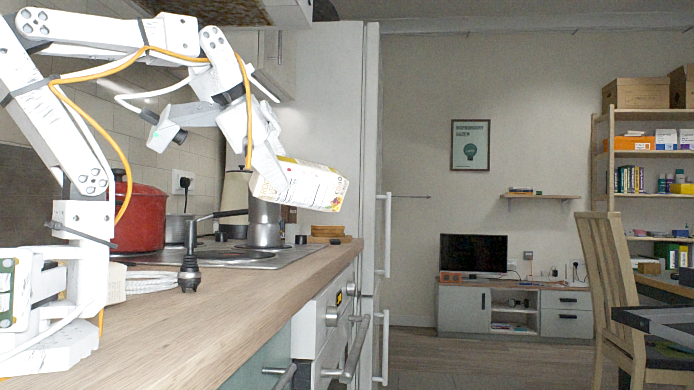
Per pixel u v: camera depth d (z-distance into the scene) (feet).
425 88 14.101
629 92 12.347
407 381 9.344
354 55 6.240
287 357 2.618
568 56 13.642
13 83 1.060
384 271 6.216
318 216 6.223
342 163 6.209
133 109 1.478
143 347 1.198
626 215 13.288
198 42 1.345
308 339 2.696
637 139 12.448
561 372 10.092
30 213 2.281
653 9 13.003
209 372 1.222
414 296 13.928
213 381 1.250
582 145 13.511
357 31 6.246
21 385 0.931
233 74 1.421
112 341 1.244
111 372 1.014
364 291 6.117
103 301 1.188
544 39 13.739
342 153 6.214
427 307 13.872
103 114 3.967
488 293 12.437
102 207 1.176
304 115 6.293
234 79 1.423
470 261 13.058
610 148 12.237
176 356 1.132
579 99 13.565
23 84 1.073
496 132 13.810
